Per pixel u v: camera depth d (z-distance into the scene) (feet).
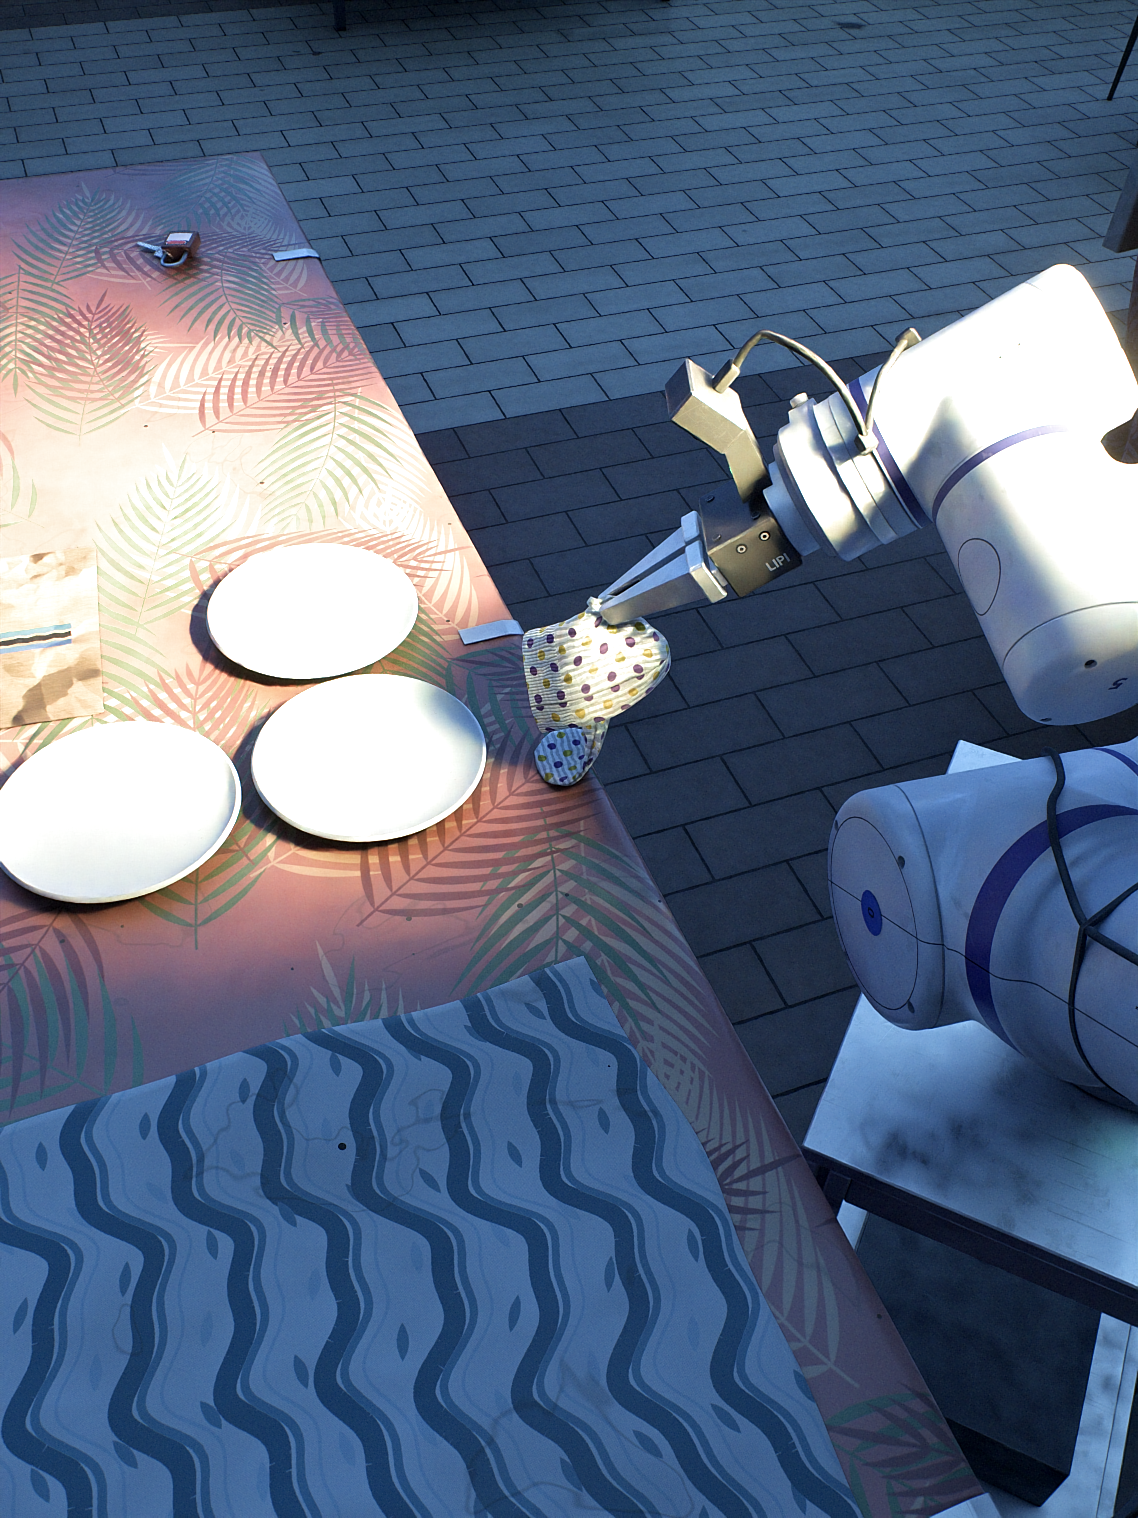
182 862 3.012
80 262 5.040
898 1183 3.129
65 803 3.137
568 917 2.983
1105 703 2.448
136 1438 2.209
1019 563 2.378
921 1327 4.515
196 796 3.164
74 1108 2.616
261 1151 2.568
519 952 2.913
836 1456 2.222
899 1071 3.336
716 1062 2.738
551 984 2.852
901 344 2.661
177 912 2.958
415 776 3.232
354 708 3.386
